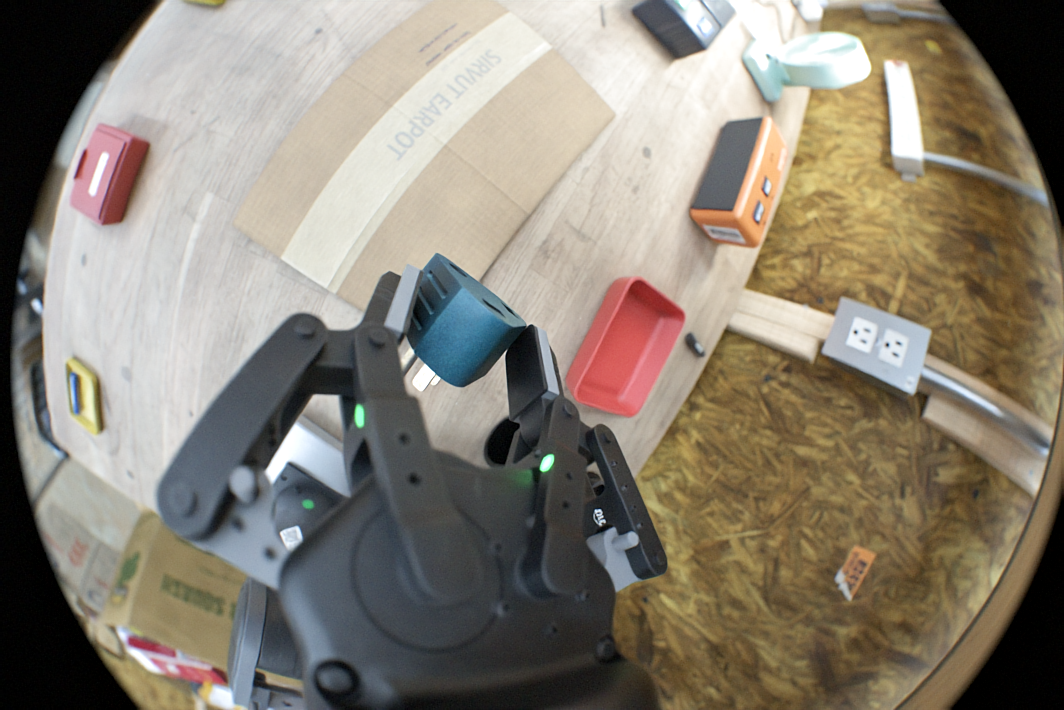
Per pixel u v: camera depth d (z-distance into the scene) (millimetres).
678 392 389
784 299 366
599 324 276
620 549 92
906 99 161
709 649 257
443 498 58
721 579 298
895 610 118
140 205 84
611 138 234
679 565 348
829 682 127
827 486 249
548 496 75
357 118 150
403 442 64
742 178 239
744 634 239
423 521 51
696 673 248
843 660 132
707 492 366
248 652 69
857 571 178
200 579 491
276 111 122
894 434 202
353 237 181
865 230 275
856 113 278
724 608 275
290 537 154
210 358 156
